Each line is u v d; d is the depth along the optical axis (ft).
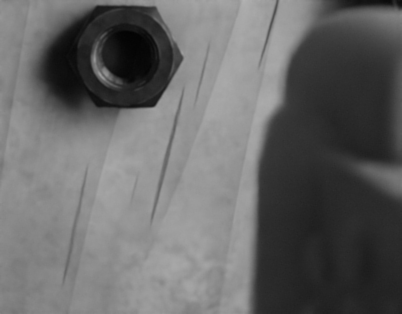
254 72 0.702
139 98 0.630
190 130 0.710
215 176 0.727
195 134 0.712
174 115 0.704
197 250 0.747
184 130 0.710
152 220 0.731
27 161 0.698
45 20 0.663
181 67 0.692
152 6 0.615
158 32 0.617
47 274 0.733
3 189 0.703
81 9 0.665
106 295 0.748
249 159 0.726
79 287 0.742
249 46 0.695
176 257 0.746
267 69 0.703
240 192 0.735
